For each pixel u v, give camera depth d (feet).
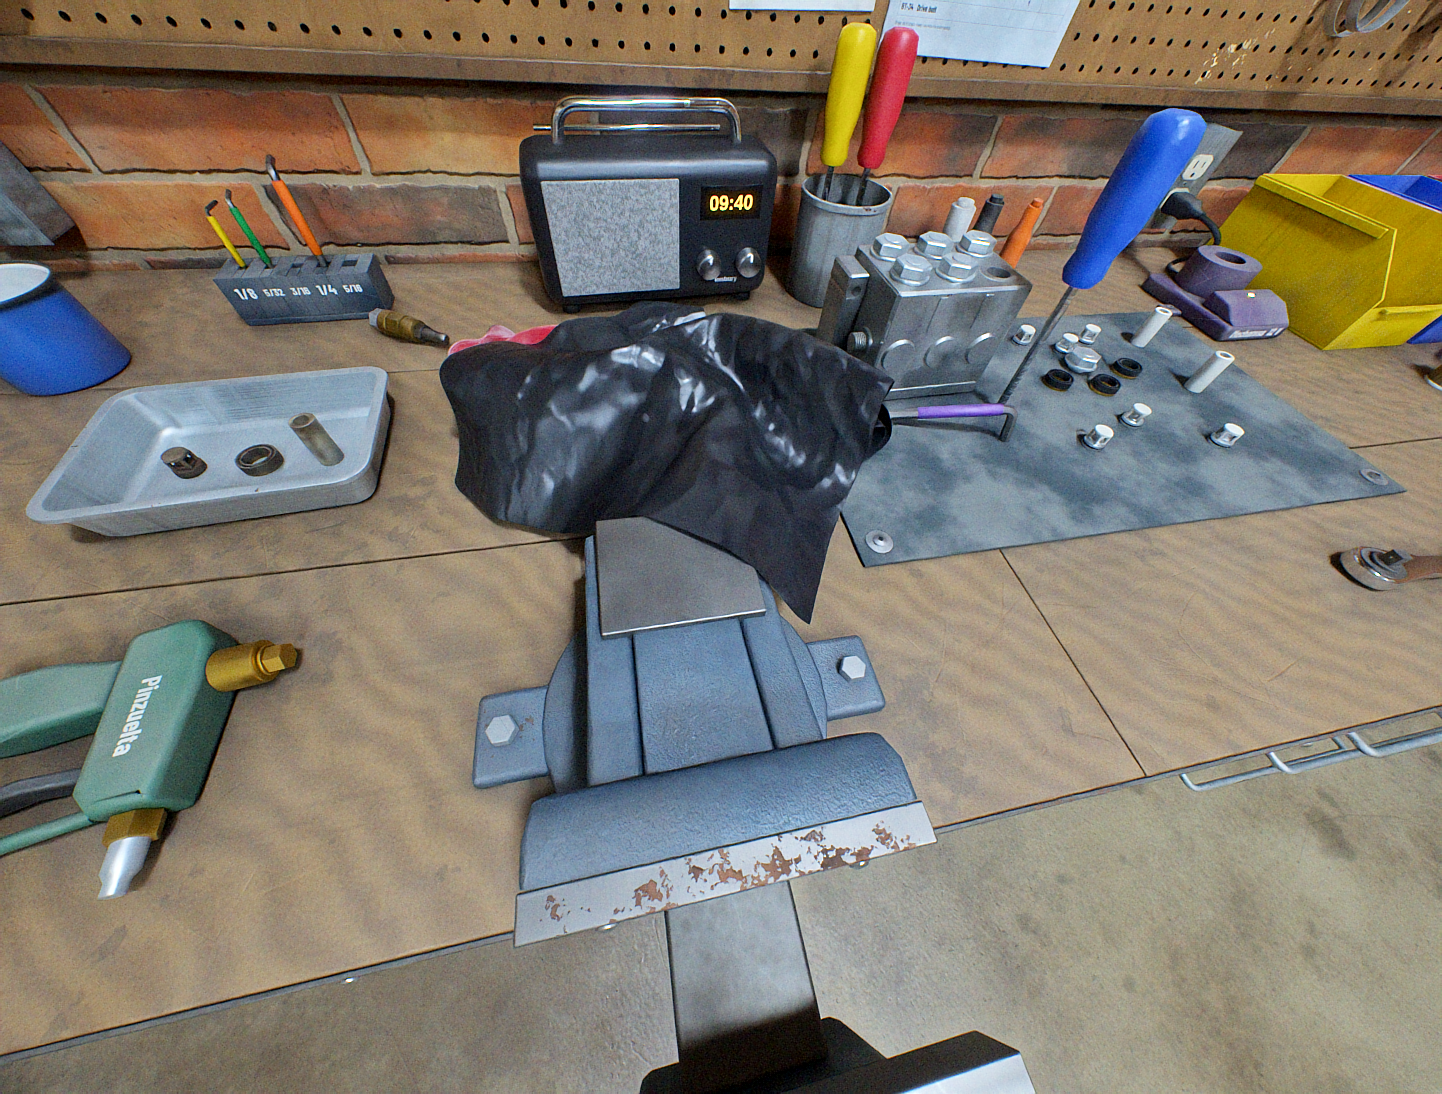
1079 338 1.929
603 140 1.559
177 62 1.409
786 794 0.514
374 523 1.214
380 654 1.015
